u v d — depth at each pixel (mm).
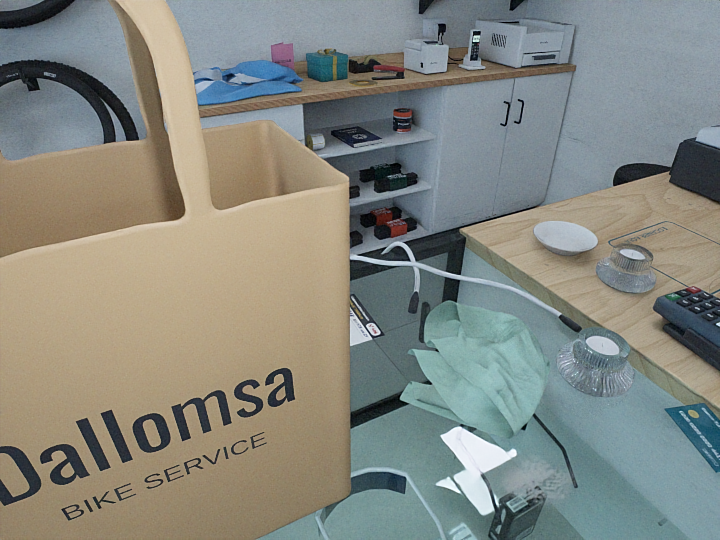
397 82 2050
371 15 2256
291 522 432
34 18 1571
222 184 400
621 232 896
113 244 236
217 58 2038
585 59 2403
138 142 354
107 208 366
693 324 615
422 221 2610
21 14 1509
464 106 2253
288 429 367
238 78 1879
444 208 2518
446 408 539
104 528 328
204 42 1983
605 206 990
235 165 397
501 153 2515
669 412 537
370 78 2117
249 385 325
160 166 370
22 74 1552
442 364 594
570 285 751
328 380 360
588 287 746
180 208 394
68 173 341
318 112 2350
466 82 2176
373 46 2337
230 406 327
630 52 2186
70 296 238
